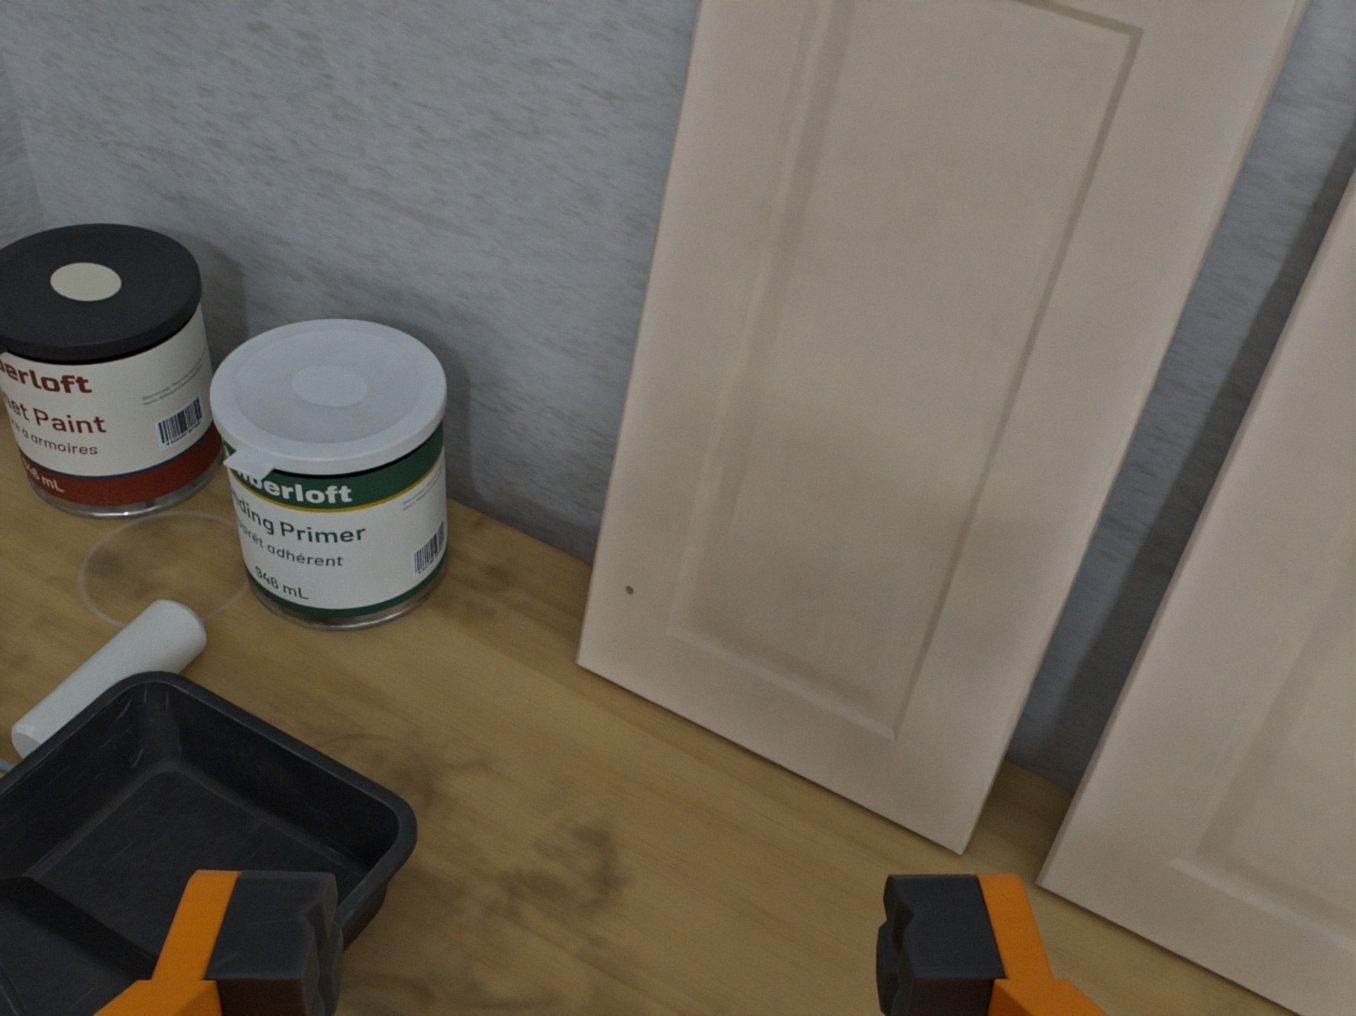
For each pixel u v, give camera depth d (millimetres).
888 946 164
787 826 710
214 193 860
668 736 743
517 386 827
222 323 931
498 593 805
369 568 746
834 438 638
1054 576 616
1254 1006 662
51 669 736
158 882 651
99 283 772
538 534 897
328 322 765
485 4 684
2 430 863
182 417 800
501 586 809
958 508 627
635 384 675
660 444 682
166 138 853
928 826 701
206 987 141
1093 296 560
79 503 808
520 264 771
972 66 546
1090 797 657
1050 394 584
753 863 692
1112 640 720
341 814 654
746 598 696
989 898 157
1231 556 580
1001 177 558
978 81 547
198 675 743
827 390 630
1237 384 607
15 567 784
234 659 753
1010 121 548
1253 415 553
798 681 706
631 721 748
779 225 612
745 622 702
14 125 910
